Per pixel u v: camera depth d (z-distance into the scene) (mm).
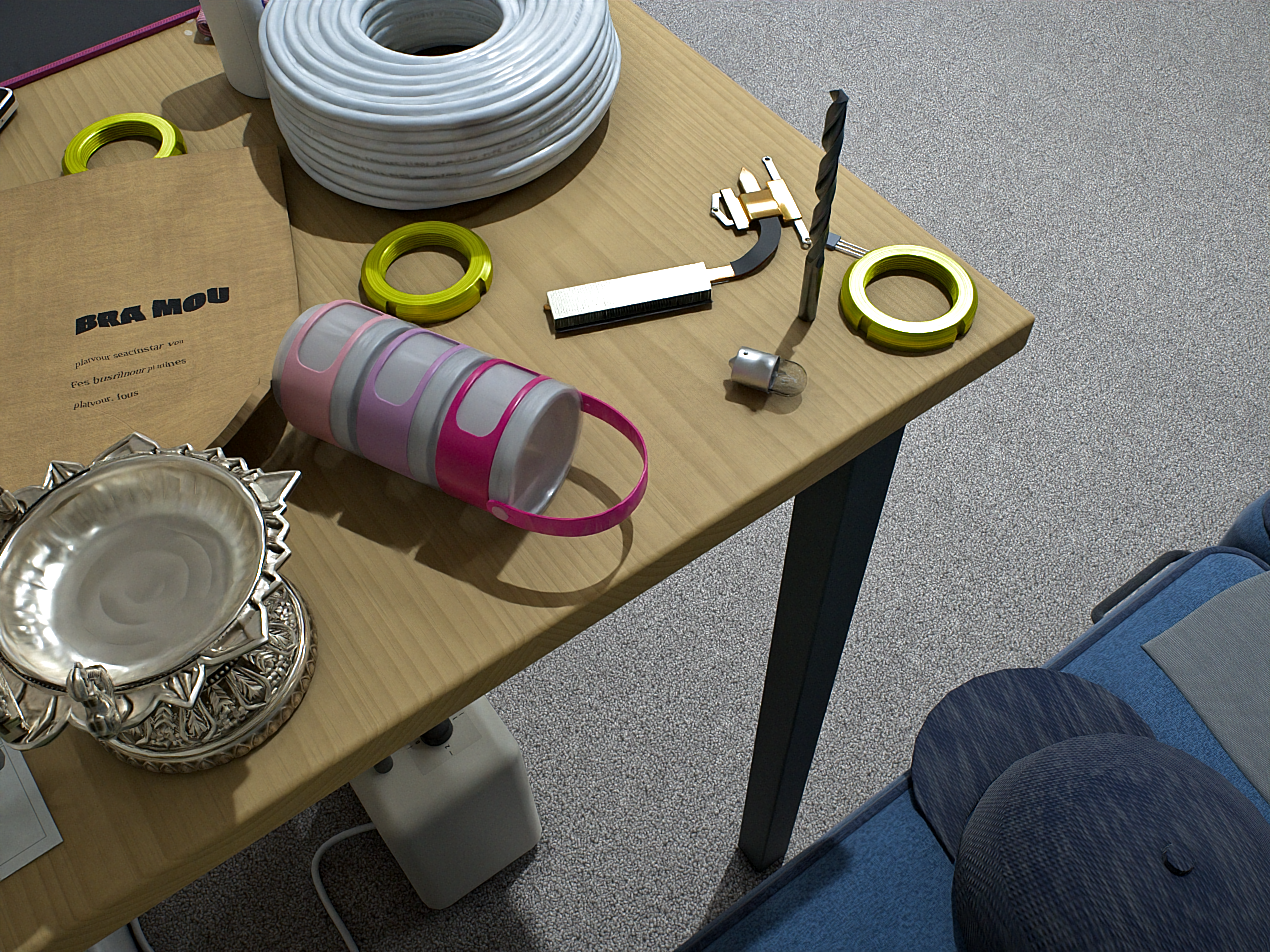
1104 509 1336
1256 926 562
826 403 465
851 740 1179
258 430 463
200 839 367
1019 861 605
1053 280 1552
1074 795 606
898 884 675
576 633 427
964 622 1254
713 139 563
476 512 437
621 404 467
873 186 1671
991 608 1264
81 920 354
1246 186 1653
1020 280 1554
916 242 518
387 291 494
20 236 522
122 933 1056
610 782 1158
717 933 666
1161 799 597
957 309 481
